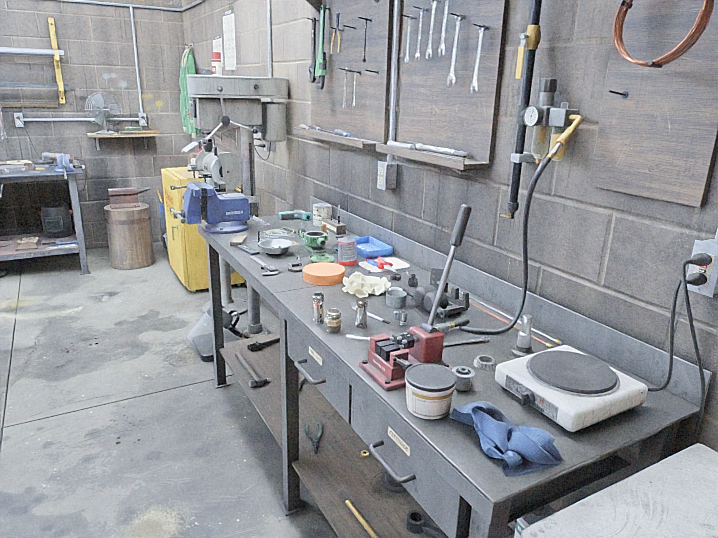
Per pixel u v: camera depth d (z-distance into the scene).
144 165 5.240
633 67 1.237
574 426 1.070
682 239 1.211
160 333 3.508
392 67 2.127
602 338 1.401
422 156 1.826
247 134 2.999
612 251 1.371
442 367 1.182
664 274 1.259
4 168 4.069
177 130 5.294
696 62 1.117
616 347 1.368
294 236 2.469
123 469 2.271
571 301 1.507
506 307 1.701
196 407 2.719
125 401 2.753
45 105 4.687
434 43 1.849
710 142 1.113
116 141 5.061
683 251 1.213
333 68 2.517
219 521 2.015
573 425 1.069
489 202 1.744
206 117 2.841
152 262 4.820
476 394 1.229
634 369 1.331
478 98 1.696
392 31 2.095
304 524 2.012
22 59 4.535
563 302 1.532
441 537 1.665
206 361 3.156
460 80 1.758
